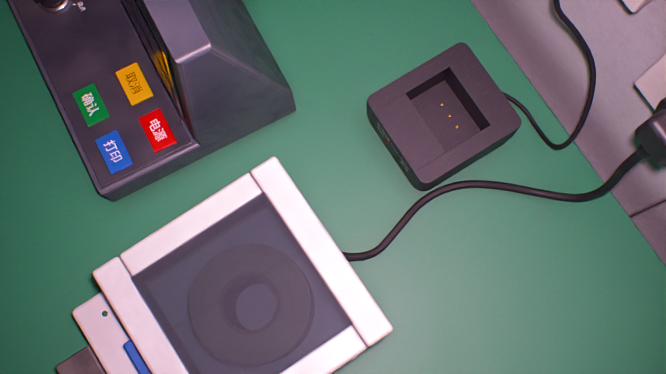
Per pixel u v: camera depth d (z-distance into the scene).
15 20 0.688
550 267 0.629
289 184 0.524
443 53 0.626
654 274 0.627
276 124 0.661
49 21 0.641
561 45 0.634
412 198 0.644
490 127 0.611
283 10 0.686
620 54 0.559
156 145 0.612
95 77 0.629
